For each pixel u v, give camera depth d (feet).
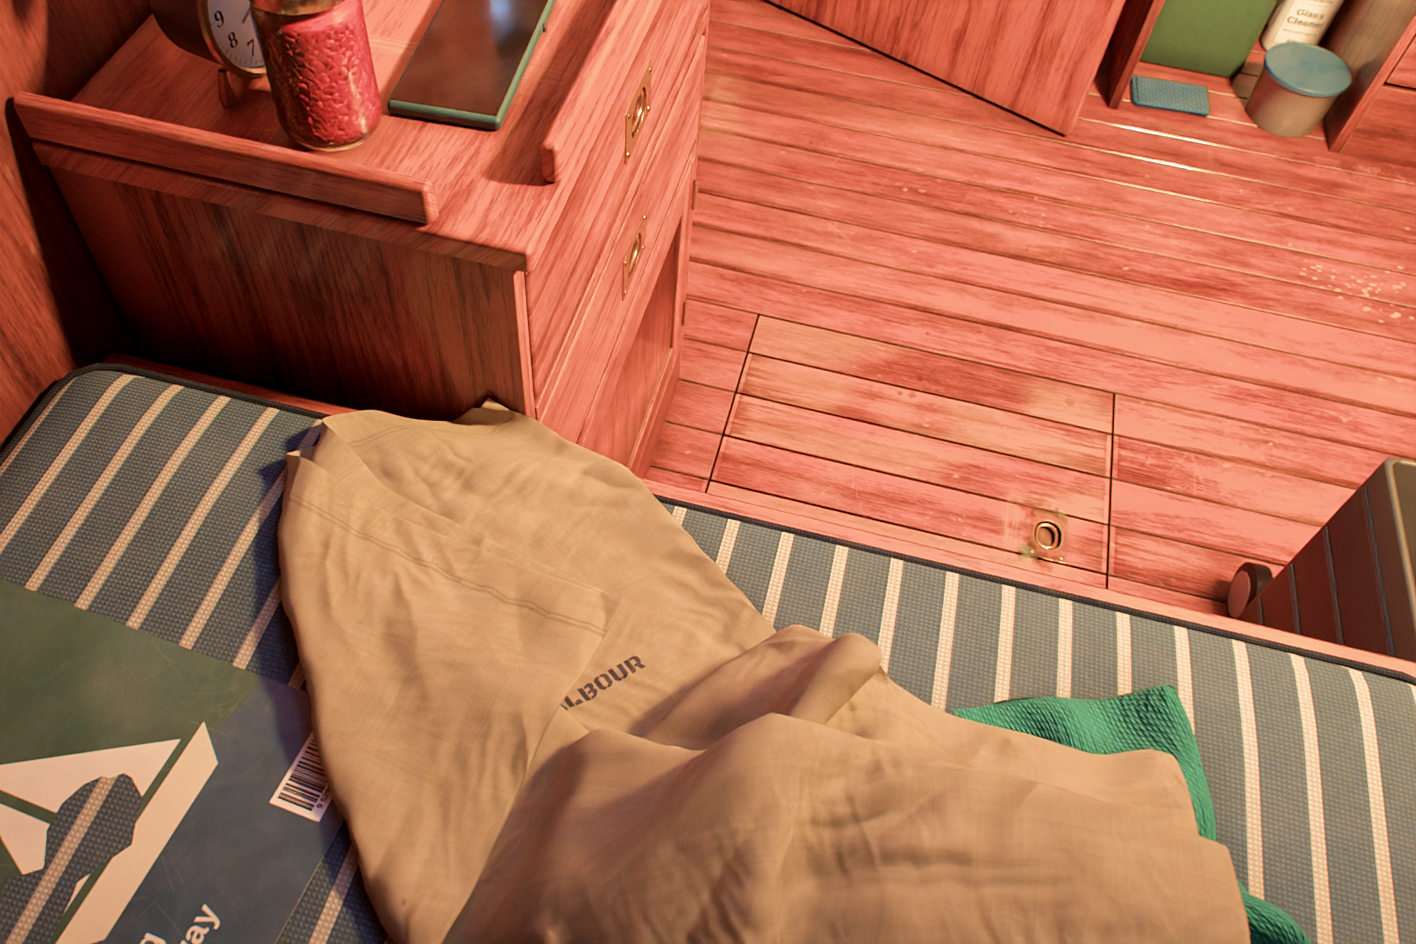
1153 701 2.000
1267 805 1.995
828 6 6.516
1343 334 5.415
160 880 1.812
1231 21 6.303
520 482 2.321
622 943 1.567
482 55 2.393
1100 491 4.801
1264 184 6.045
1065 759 1.861
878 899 1.571
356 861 1.840
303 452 2.314
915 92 6.346
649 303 3.882
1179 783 1.814
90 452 2.314
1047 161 6.054
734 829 1.562
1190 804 1.780
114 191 2.289
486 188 2.200
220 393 2.438
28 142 2.231
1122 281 5.556
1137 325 5.379
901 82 6.394
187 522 2.213
